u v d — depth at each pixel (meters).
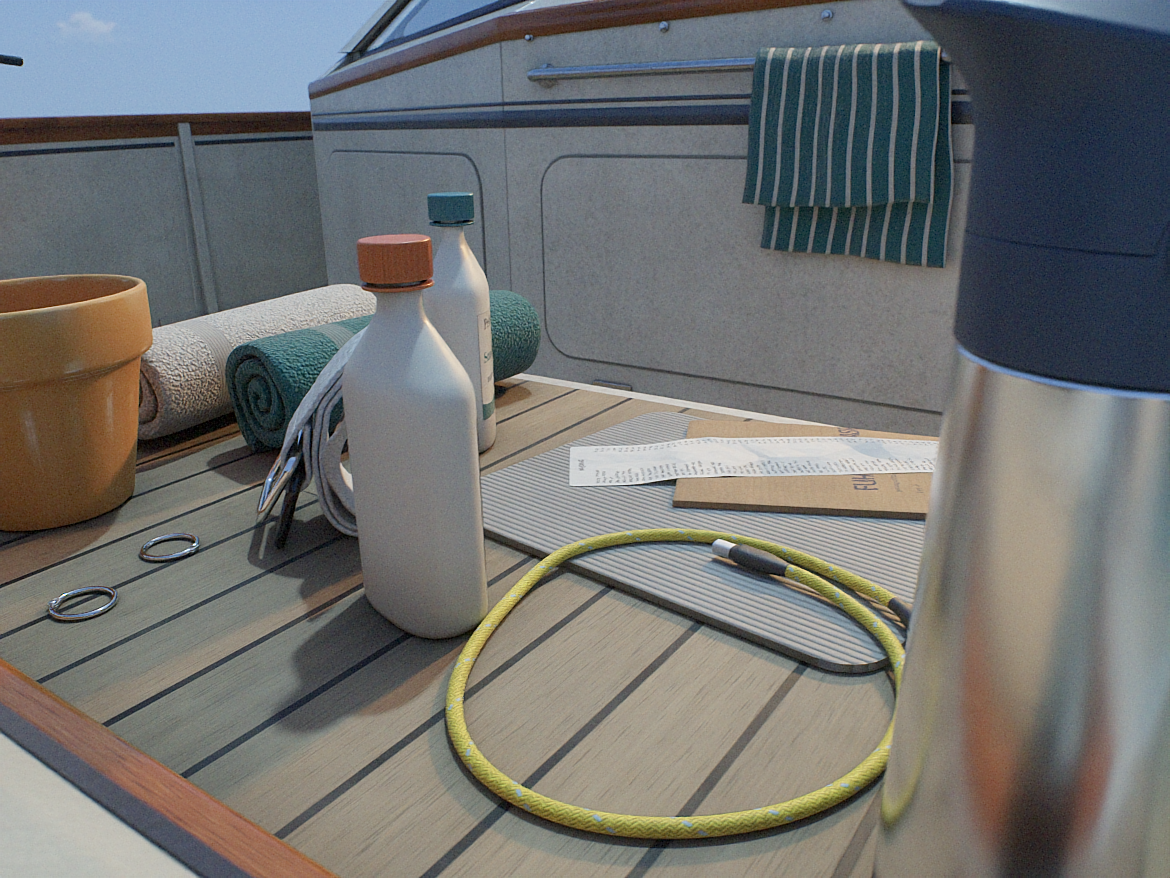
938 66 1.364
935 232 1.477
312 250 3.966
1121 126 0.152
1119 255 0.157
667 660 0.383
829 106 1.469
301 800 0.306
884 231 1.523
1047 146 0.162
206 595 0.443
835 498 0.518
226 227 3.595
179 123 3.334
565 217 1.917
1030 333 0.172
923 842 0.218
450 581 0.390
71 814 0.140
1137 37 0.145
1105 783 0.186
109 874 0.124
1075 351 0.166
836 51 1.449
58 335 0.470
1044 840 0.194
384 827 0.294
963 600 0.197
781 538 0.481
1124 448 0.166
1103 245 0.159
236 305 3.691
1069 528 0.175
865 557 0.458
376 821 0.297
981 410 0.187
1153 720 0.181
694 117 1.696
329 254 2.934
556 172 1.897
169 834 0.140
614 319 1.922
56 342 0.470
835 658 0.373
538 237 1.978
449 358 0.374
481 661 0.385
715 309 1.783
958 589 0.198
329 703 0.359
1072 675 0.182
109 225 3.182
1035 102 0.161
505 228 2.026
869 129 1.445
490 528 0.500
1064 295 0.165
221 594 0.444
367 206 2.597
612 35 1.742
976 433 0.189
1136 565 0.171
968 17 0.160
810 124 1.501
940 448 0.206
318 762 0.325
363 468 0.394
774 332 1.727
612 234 1.864
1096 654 0.179
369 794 0.309
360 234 2.679
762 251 1.693
